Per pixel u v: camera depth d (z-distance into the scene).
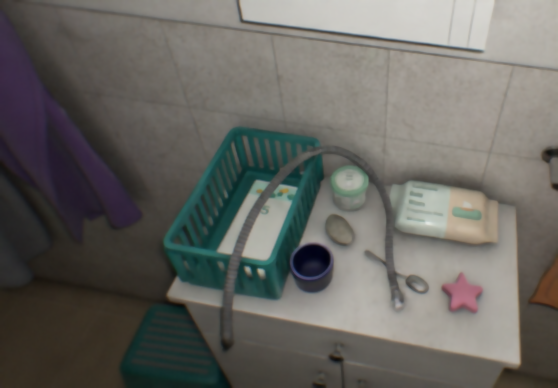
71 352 1.549
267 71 0.841
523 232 1.027
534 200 0.949
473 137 0.861
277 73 0.840
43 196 1.301
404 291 0.823
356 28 0.598
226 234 0.873
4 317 1.625
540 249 1.058
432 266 0.860
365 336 0.772
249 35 0.793
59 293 1.694
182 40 0.827
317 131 0.925
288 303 0.801
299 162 0.834
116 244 1.423
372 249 0.882
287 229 0.761
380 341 0.775
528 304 1.232
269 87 0.867
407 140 0.897
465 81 0.778
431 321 0.786
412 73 0.787
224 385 1.387
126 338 1.587
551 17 0.679
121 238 1.390
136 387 1.411
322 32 0.767
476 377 0.838
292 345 0.891
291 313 0.789
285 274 0.811
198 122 0.970
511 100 0.788
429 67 0.772
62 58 0.912
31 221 1.341
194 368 1.365
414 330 0.774
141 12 0.806
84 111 1.012
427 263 0.864
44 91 0.906
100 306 1.664
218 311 0.842
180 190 1.157
